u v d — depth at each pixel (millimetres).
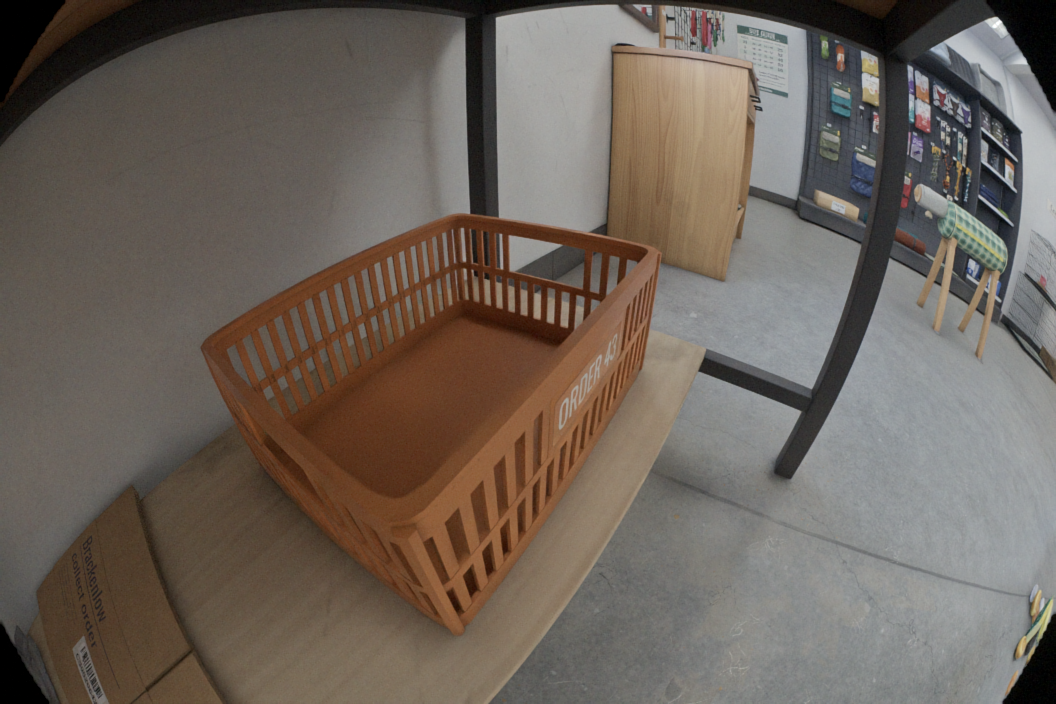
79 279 201
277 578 266
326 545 305
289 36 318
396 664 221
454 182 732
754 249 1608
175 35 168
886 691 182
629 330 403
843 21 190
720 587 432
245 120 341
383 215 622
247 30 258
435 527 171
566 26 790
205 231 362
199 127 286
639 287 378
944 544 339
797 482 563
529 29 694
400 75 513
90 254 208
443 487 169
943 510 402
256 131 364
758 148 2732
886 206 295
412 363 529
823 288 1295
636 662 361
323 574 279
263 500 335
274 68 332
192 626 192
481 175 645
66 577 120
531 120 849
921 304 1274
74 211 162
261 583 257
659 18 1233
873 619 304
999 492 335
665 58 939
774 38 1969
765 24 1928
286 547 295
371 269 449
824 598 371
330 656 216
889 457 564
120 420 297
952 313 1303
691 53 873
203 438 437
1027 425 438
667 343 577
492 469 208
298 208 479
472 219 533
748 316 1054
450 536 320
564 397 271
